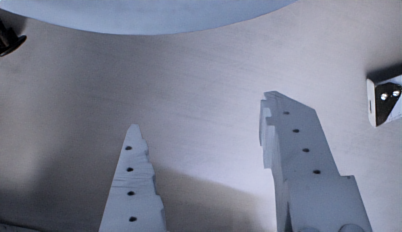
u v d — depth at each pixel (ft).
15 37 0.688
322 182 0.471
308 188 0.465
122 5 0.398
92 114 0.829
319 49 0.903
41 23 0.718
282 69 0.902
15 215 0.886
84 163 0.875
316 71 0.928
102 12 0.396
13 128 0.794
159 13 0.412
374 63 0.960
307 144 0.557
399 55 0.969
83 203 0.921
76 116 0.821
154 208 0.493
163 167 0.936
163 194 0.971
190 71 0.845
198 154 0.946
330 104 0.982
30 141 0.817
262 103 0.610
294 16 0.850
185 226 1.036
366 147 1.079
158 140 0.900
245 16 0.441
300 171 0.525
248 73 0.884
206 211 1.032
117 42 0.774
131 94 0.832
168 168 0.941
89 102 0.815
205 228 1.057
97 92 0.810
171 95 0.858
